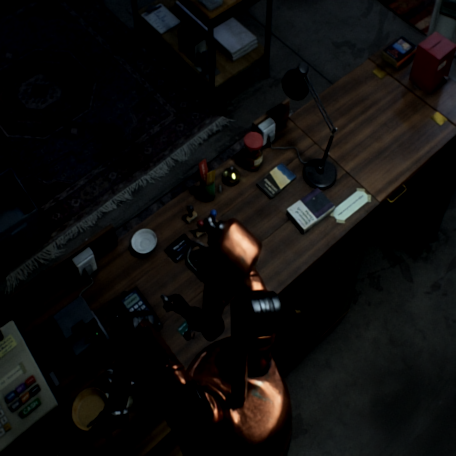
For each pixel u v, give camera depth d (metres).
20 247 3.822
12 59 4.909
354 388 3.313
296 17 5.192
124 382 1.912
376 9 5.242
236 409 1.810
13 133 4.436
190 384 1.642
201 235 2.725
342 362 3.400
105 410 1.953
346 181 2.898
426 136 3.061
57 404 2.159
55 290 2.570
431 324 3.528
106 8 5.283
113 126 4.467
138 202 4.064
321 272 2.845
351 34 5.053
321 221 2.764
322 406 3.258
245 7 4.162
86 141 4.383
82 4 5.321
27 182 4.168
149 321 1.846
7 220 3.969
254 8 5.270
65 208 4.036
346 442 3.149
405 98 3.220
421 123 3.113
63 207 4.041
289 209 2.765
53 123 4.490
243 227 1.381
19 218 3.977
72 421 2.254
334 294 3.145
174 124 4.472
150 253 2.674
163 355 1.728
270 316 1.785
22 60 4.900
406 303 3.608
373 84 3.285
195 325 2.162
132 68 4.833
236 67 4.516
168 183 4.155
